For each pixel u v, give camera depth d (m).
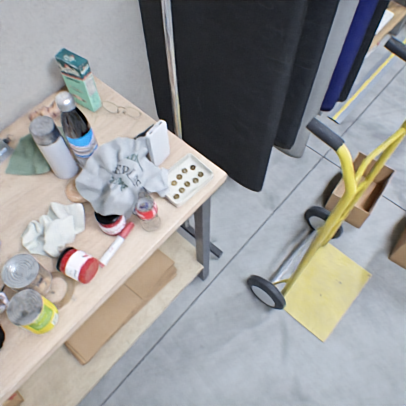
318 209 1.878
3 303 0.946
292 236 2.019
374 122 2.355
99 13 1.224
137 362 1.744
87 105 1.218
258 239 2.012
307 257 1.359
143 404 1.668
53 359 1.545
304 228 2.039
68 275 0.955
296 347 1.772
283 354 1.758
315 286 1.892
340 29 1.179
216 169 1.139
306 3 0.847
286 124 1.424
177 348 1.771
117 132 1.200
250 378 1.713
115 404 1.668
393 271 1.933
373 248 1.988
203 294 1.882
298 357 1.752
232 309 1.850
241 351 1.764
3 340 0.908
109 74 1.417
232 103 1.247
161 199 1.094
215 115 1.363
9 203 1.089
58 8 1.106
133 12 1.330
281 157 2.241
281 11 0.890
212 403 1.669
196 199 1.094
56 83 1.258
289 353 1.760
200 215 1.307
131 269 1.008
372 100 2.434
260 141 1.297
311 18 1.054
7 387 0.877
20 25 1.050
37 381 1.509
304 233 2.026
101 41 1.297
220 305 1.858
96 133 1.199
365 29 1.319
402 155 2.246
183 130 1.605
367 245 1.996
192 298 1.874
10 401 1.387
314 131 0.901
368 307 1.853
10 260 0.919
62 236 0.997
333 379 1.711
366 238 2.013
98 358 1.547
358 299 1.870
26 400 1.479
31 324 0.849
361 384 1.702
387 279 1.915
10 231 1.050
